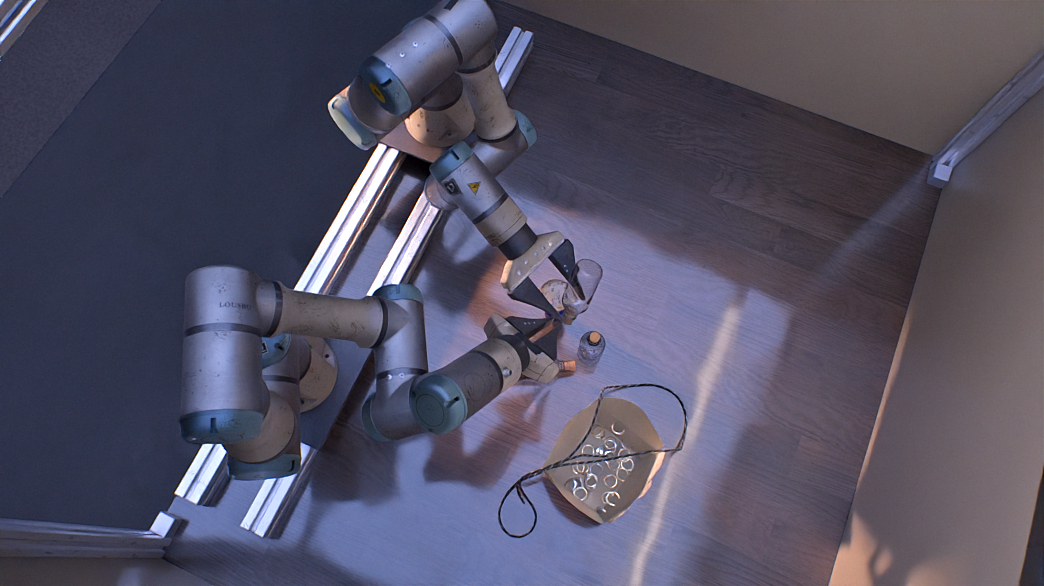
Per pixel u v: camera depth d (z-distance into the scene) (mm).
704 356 1201
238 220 2229
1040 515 395
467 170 966
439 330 1219
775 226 1279
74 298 2148
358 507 1124
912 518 920
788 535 1107
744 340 1210
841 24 1155
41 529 812
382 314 860
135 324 2119
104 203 2251
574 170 1318
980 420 858
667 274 1250
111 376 2068
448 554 1101
